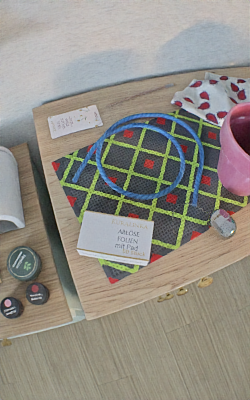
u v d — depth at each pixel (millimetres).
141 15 431
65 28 407
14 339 1065
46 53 442
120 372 1025
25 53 423
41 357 1037
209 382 997
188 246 412
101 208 433
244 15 477
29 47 414
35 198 550
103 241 374
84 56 483
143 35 479
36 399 939
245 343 1076
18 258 463
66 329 1105
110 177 458
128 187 450
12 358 1022
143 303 1169
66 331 1100
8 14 335
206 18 471
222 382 993
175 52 546
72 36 429
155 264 399
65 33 417
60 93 550
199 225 424
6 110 528
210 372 1020
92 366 1033
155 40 499
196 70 621
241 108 385
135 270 391
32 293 442
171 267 397
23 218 522
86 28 423
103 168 465
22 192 555
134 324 1126
